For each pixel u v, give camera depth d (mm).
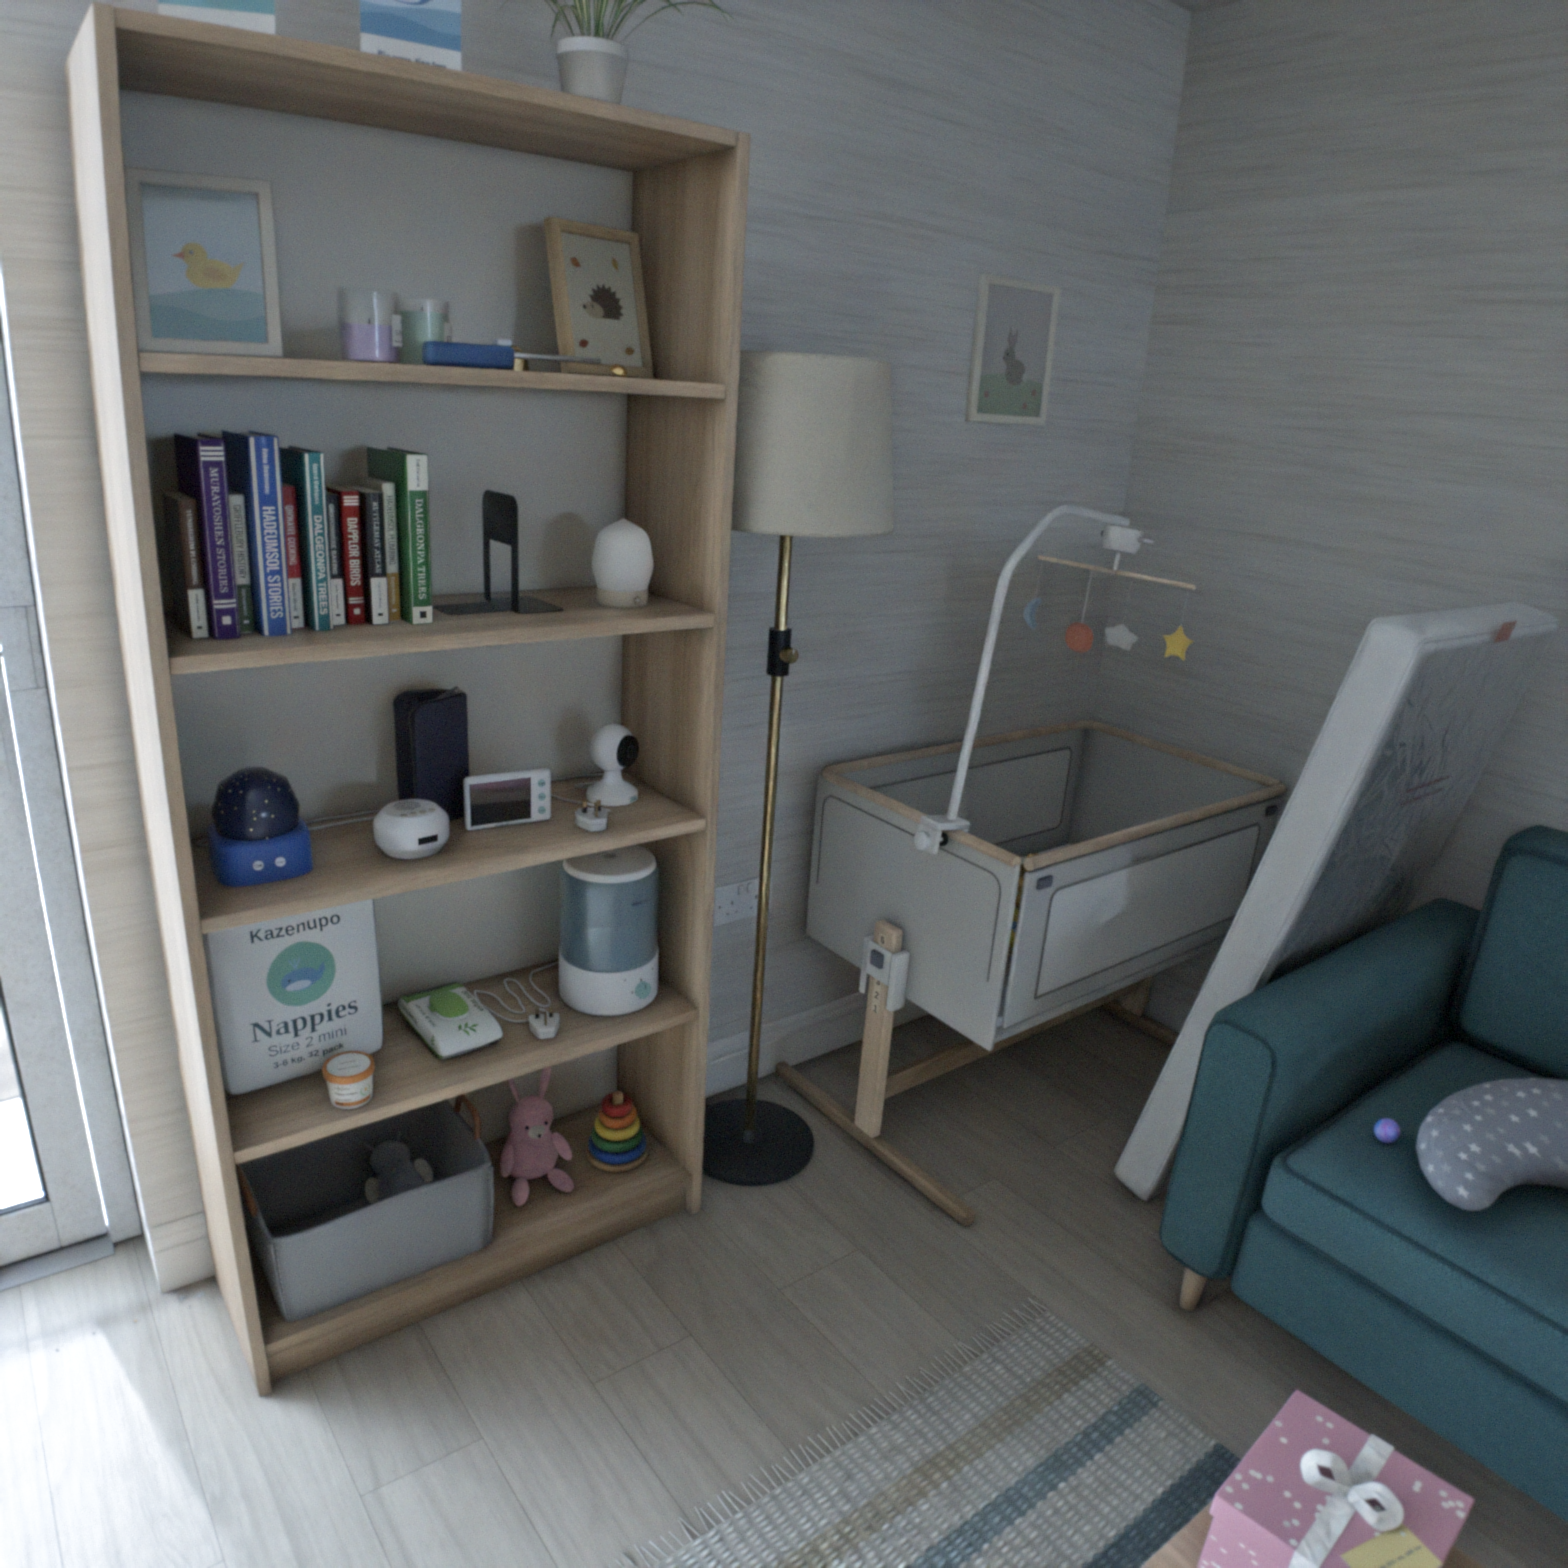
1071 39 2125
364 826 1648
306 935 1541
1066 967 2004
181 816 1280
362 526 1416
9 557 1467
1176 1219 1772
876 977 2124
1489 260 1935
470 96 1253
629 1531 1429
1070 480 2512
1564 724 1963
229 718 1548
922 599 2341
